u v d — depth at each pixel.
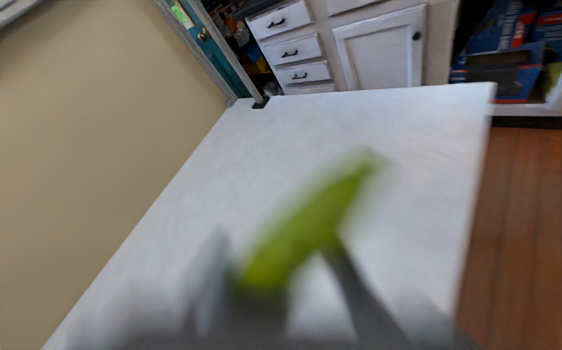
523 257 0.760
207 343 0.050
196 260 0.528
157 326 0.054
